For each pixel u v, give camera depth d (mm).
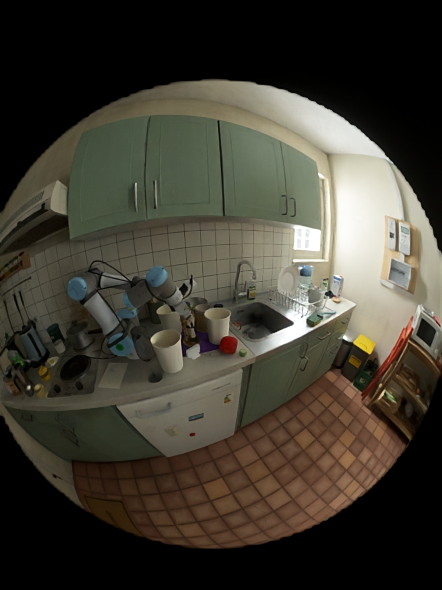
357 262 1260
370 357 1253
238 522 356
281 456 830
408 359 718
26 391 306
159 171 436
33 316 593
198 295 1092
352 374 1280
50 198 214
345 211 1158
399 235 631
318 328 823
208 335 744
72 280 357
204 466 825
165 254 892
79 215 383
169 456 841
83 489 338
